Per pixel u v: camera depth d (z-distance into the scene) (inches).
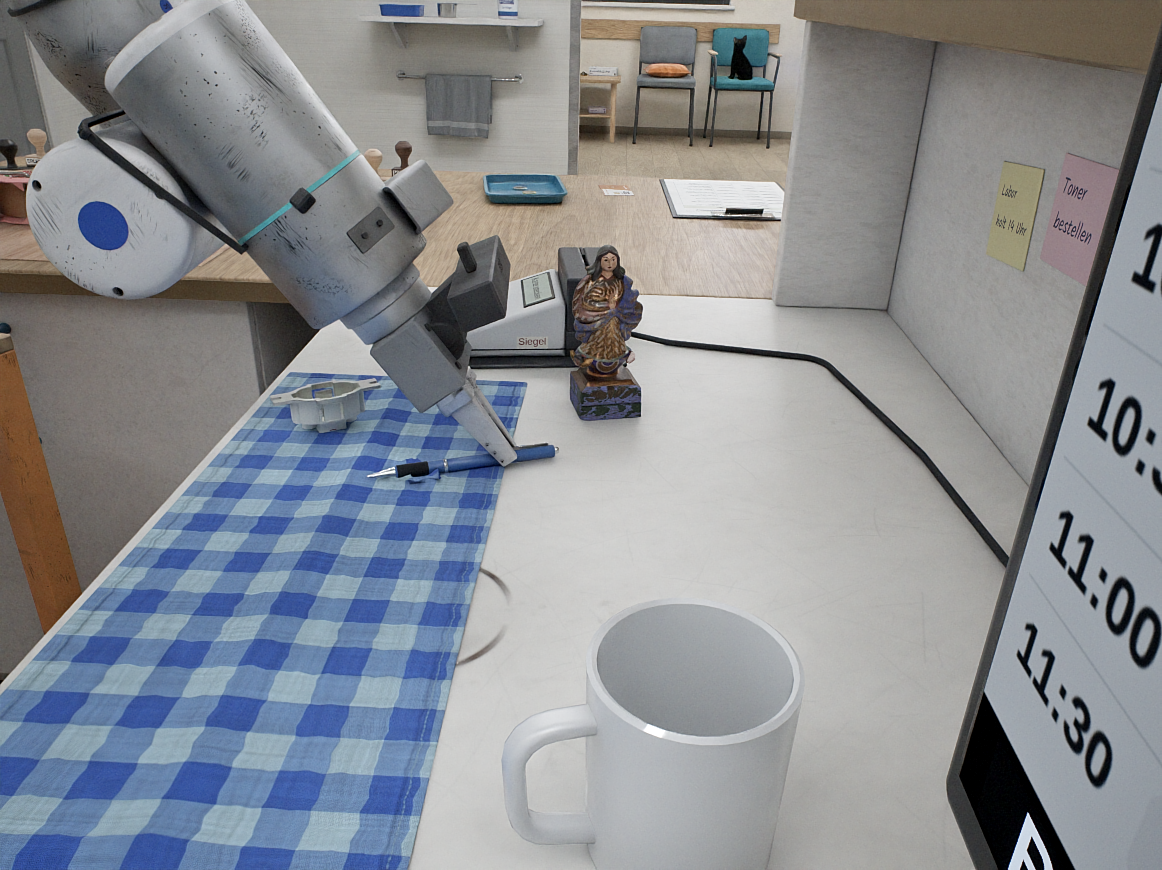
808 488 25.75
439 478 25.40
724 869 13.16
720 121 289.65
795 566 22.22
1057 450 8.87
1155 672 7.16
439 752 16.54
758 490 25.58
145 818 14.82
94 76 23.84
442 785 15.86
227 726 16.80
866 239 39.19
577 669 18.65
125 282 22.14
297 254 21.66
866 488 25.84
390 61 147.68
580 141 275.76
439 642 19.21
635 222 54.84
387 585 20.99
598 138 282.29
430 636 19.38
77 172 20.89
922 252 36.36
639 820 12.88
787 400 31.31
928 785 16.13
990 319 29.55
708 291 42.53
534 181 64.30
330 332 36.25
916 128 37.07
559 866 14.45
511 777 12.88
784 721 12.30
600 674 13.99
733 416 30.02
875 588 21.48
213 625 19.55
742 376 33.18
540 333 33.46
